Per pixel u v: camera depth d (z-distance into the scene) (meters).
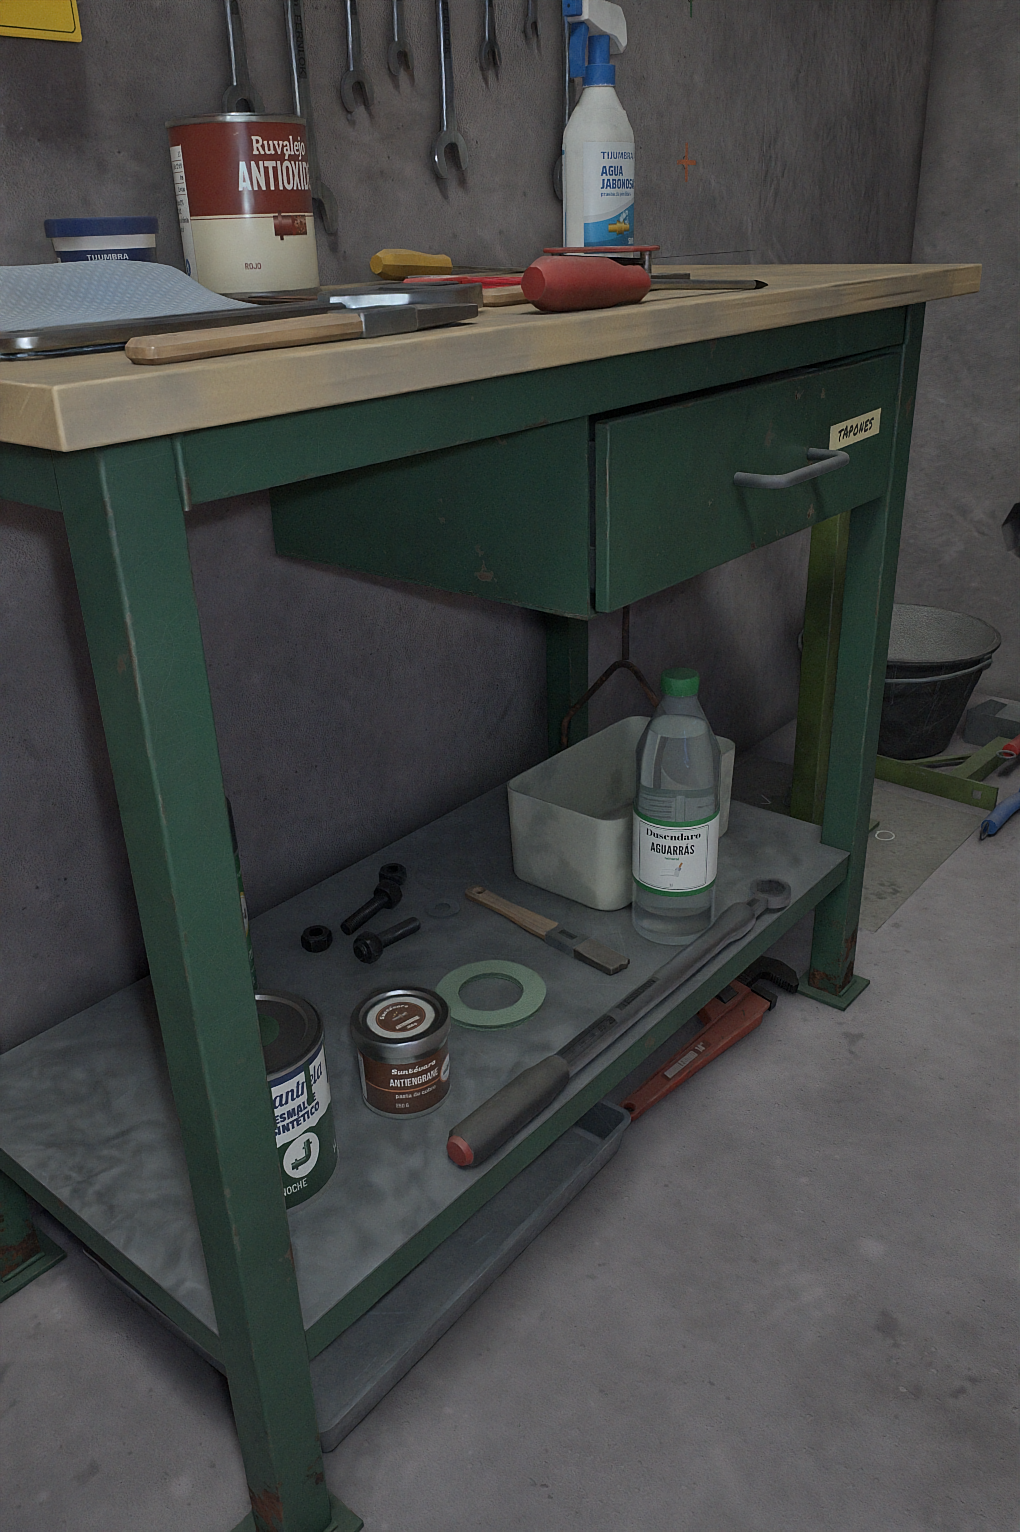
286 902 1.260
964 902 1.590
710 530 0.903
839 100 1.759
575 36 1.168
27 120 0.880
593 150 1.203
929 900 1.597
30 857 1.035
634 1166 1.168
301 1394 0.781
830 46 1.703
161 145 0.965
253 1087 0.674
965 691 1.943
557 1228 1.100
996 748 1.960
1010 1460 0.883
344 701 1.282
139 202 0.963
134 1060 1.027
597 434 0.780
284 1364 0.759
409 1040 0.918
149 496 0.528
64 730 1.030
